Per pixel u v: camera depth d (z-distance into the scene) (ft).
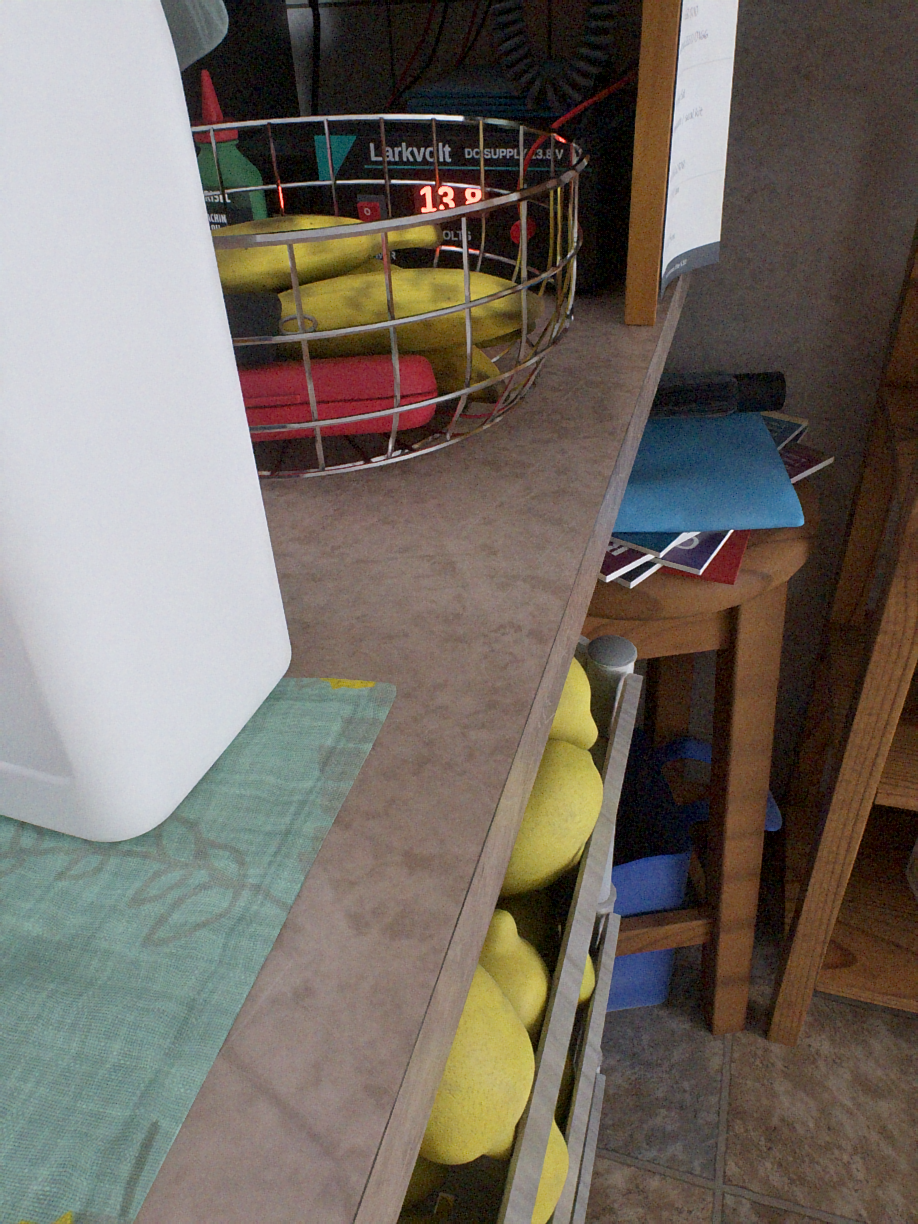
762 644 2.607
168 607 0.739
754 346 3.099
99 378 0.623
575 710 1.593
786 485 2.291
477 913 0.794
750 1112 3.369
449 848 0.775
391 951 0.697
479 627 1.027
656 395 2.529
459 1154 1.105
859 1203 3.111
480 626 1.028
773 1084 3.447
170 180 0.657
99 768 0.726
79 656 0.669
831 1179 3.175
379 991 0.670
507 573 1.114
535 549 1.155
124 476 0.663
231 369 0.768
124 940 0.712
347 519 1.239
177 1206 0.560
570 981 1.325
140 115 0.617
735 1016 3.562
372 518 1.239
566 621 1.077
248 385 1.265
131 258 0.632
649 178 1.658
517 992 1.279
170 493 0.716
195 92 2.466
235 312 1.284
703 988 3.605
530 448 1.391
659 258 1.732
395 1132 0.621
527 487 1.290
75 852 0.786
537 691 0.944
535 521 1.212
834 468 3.259
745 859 3.084
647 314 1.796
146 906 0.737
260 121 1.715
